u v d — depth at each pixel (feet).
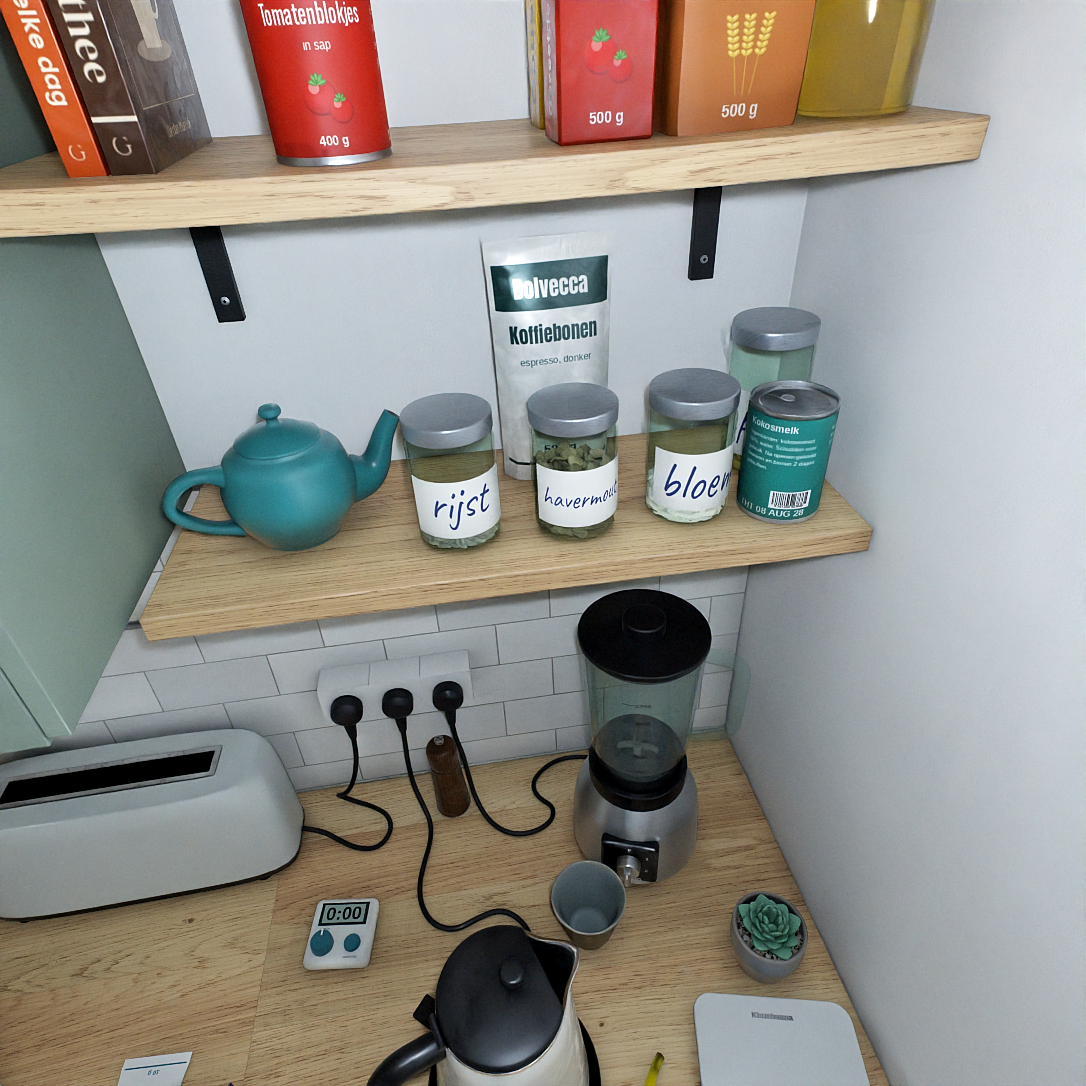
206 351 2.384
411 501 2.435
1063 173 1.432
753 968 2.737
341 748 3.495
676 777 2.965
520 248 2.143
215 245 2.171
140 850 2.995
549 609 3.180
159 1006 2.870
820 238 2.316
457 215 2.255
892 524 2.104
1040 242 1.498
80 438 1.911
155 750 3.112
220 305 2.267
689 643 2.571
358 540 2.259
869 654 2.315
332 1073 2.653
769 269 2.488
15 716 1.661
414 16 1.971
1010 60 1.531
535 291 2.185
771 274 2.499
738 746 3.657
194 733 3.177
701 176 1.551
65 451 1.833
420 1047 2.099
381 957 2.961
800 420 2.018
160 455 2.391
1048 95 1.450
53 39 1.374
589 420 1.953
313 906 3.148
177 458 2.528
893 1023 2.489
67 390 1.880
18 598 1.580
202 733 3.174
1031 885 1.750
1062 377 1.480
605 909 3.002
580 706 3.564
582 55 1.517
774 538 2.159
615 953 2.927
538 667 3.372
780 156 1.552
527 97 2.108
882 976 2.517
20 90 1.872
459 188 1.499
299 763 3.512
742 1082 2.522
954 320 1.761
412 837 3.385
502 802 3.511
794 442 2.056
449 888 3.177
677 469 2.120
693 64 1.550
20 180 1.493
